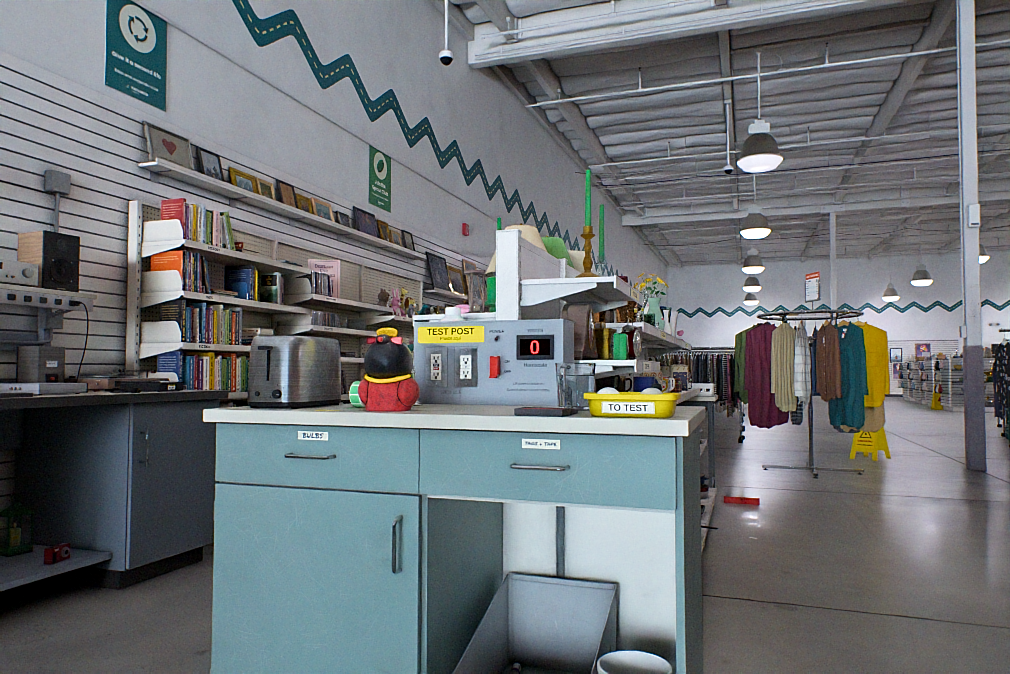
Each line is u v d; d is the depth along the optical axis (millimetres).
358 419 1646
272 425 1753
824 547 3855
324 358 1939
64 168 3568
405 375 1717
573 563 2051
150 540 3171
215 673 1779
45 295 3117
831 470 6679
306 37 5579
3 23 3312
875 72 10333
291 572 1718
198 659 2349
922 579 3273
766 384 6639
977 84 10854
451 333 2066
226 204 4685
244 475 1775
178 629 2621
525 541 2102
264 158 5071
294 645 1707
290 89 5373
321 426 1707
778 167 15303
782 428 11955
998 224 20993
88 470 3153
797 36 9108
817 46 9442
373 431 1659
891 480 6253
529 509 2101
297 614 1707
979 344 6933
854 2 7406
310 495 1709
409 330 7070
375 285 6432
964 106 7057
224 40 4701
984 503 5181
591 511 2040
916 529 4311
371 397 1710
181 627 2641
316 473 1706
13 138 3325
